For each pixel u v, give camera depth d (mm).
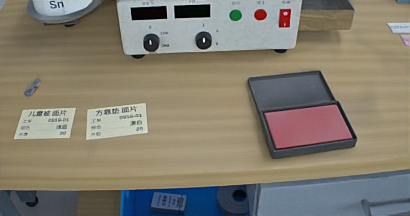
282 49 674
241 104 591
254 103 594
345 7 712
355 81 636
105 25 721
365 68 661
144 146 529
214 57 665
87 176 490
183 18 606
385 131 562
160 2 585
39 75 619
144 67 641
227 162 516
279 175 522
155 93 601
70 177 487
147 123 558
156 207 1130
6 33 699
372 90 623
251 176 517
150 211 1141
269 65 656
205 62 655
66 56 655
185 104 587
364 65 666
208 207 1161
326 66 660
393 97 613
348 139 534
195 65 649
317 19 680
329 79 637
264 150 533
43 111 563
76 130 542
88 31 707
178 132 549
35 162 498
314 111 567
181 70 639
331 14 676
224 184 523
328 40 711
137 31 611
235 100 597
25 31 704
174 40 629
